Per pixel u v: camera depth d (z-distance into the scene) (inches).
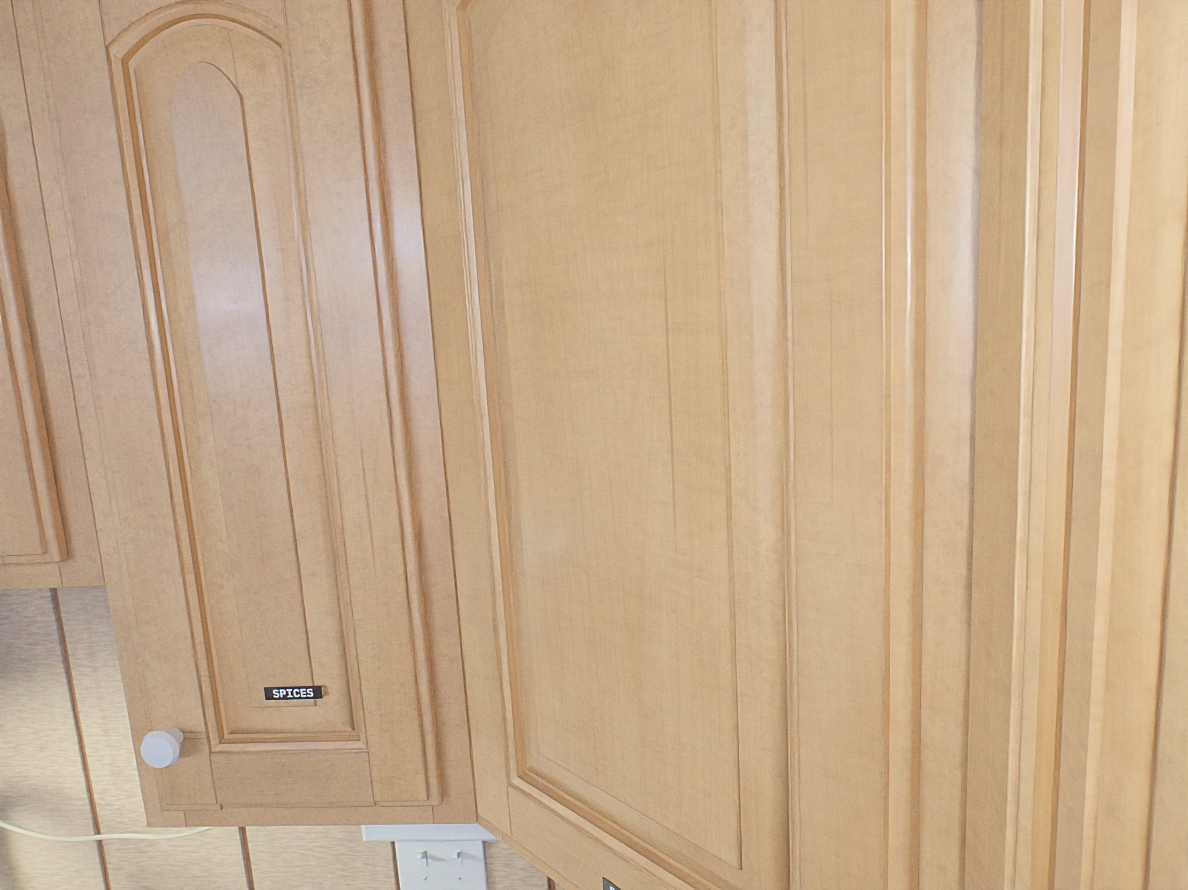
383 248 24.79
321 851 42.79
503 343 22.04
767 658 17.01
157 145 24.67
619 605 19.89
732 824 18.18
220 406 25.75
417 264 25.37
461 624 25.63
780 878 17.77
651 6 16.29
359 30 23.74
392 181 24.98
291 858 42.97
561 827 23.24
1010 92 10.33
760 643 17.03
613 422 19.03
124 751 42.46
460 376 23.47
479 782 26.37
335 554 26.78
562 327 19.86
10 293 25.71
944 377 13.82
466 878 42.26
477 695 25.58
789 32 14.08
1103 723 9.18
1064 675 10.14
